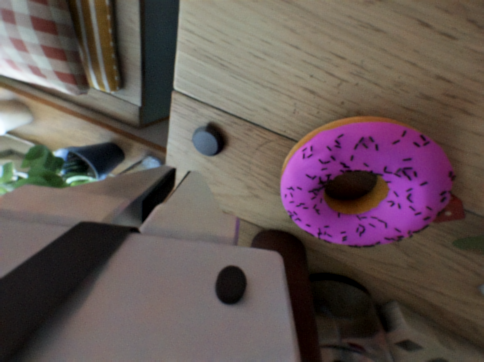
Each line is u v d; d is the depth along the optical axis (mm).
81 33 464
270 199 170
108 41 480
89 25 455
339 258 187
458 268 163
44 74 420
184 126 152
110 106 608
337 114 123
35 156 439
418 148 93
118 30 492
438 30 96
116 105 602
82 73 448
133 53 512
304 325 120
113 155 569
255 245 177
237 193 175
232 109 136
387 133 94
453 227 146
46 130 631
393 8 95
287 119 131
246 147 149
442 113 112
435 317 197
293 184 118
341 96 118
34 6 372
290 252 162
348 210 132
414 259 168
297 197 121
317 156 105
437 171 96
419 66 104
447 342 186
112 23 475
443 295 181
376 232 121
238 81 126
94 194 53
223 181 171
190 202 65
